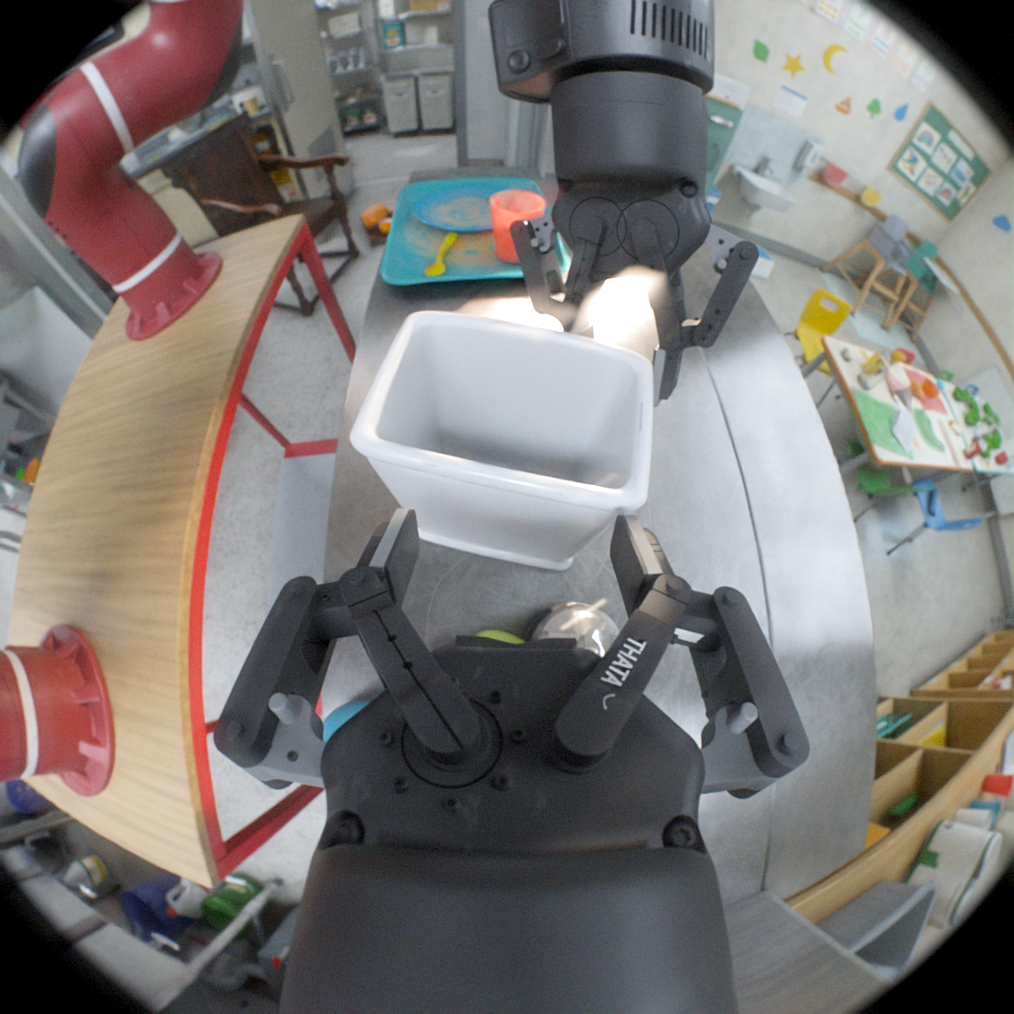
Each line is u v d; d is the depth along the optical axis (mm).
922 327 1875
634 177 110
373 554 121
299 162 1148
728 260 124
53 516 268
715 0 536
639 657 76
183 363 345
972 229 952
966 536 1360
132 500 283
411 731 66
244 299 381
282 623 86
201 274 392
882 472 1123
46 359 571
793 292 1927
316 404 1420
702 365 410
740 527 341
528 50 83
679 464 361
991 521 1387
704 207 118
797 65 720
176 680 231
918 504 1409
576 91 89
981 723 491
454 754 56
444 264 447
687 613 99
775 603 315
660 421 377
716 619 94
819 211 1648
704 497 350
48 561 248
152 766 197
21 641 205
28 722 116
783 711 63
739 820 239
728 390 400
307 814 900
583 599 313
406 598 308
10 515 1132
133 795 180
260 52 629
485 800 54
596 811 52
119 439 307
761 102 1045
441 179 560
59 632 215
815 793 241
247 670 72
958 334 1494
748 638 83
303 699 75
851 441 1162
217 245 440
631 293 448
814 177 1395
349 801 51
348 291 1663
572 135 105
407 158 2340
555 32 70
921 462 905
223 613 1119
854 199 1416
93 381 340
